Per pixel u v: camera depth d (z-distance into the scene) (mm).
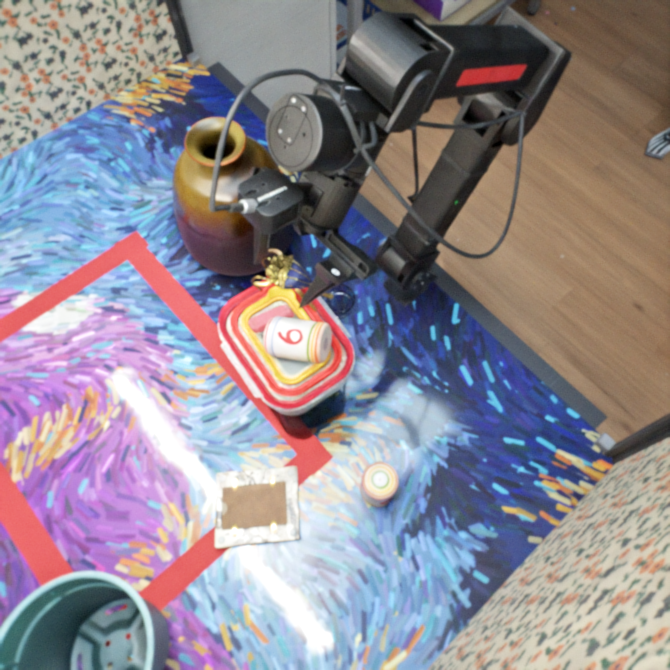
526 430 919
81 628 800
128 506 867
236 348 766
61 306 996
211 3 1302
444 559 843
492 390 944
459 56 551
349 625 809
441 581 831
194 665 789
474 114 741
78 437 907
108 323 984
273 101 1650
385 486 810
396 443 908
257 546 847
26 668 701
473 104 733
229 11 1348
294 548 846
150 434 910
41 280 1015
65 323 983
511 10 679
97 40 1082
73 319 986
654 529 502
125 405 928
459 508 871
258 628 806
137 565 836
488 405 934
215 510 866
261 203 535
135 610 812
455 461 898
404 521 862
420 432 915
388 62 507
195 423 917
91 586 718
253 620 810
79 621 791
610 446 893
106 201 1082
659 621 358
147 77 1203
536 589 656
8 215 1066
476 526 861
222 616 812
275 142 523
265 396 733
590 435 917
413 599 822
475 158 758
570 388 951
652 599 391
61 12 1009
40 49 1027
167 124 1156
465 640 740
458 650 727
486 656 602
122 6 1071
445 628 809
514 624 612
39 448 900
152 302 1001
